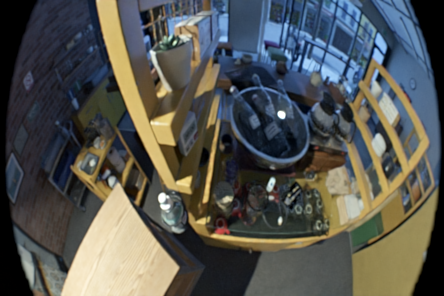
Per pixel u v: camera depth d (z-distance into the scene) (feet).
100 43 4.805
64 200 3.251
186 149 1.095
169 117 0.619
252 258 3.951
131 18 0.328
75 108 3.678
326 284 3.001
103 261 1.108
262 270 3.713
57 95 2.522
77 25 2.565
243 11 8.156
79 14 2.373
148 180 5.028
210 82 1.802
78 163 2.366
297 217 2.509
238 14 8.376
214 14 1.230
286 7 7.140
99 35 4.516
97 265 1.040
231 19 8.723
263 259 3.910
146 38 8.315
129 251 1.291
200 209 1.476
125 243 1.335
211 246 4.174
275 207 2.806
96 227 1.337
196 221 1.821
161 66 0.608
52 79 1.947
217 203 1.720
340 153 1.941
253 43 9.778
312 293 2.972
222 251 4.093
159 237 2.145
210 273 3.693
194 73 0.866
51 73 1.779
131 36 0.361
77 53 3.276
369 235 2.593
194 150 1.184
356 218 1.467
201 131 1.304
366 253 2.420
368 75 1.333
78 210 3.969
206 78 1.868
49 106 2.066
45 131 1.956
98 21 4.026
